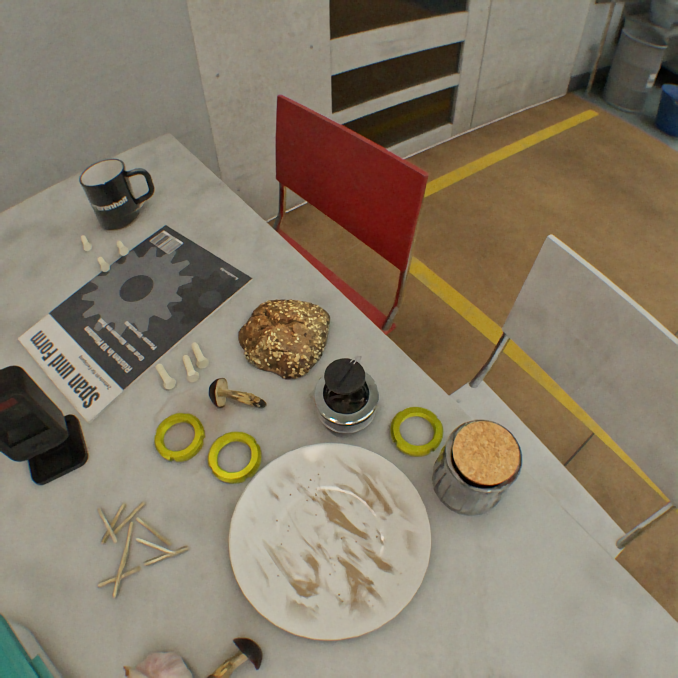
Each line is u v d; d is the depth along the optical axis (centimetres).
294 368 56.1
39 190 119.9
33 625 39.1
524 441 82.5
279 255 70.3
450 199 197.0
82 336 61.1
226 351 59.9
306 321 57.9
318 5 136.3
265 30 132.0
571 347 67.4
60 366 58.1
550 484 77.5
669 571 104.9
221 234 73.5
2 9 82.3
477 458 41.6
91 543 44.9
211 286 66.1
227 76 135.5
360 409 50.3
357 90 223.7
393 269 171.6
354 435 52.8
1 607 39.8
